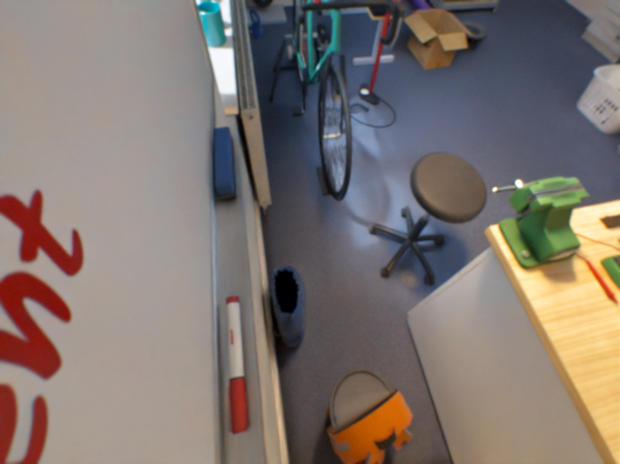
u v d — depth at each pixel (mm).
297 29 977
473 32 2536
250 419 285
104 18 165
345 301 1425
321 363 1283
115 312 138
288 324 1030
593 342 579
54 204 108
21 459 81
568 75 2476
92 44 149
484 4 2897
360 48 2556
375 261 1537
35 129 103
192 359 235
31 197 98
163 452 164
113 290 139
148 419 153
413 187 1101
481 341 840
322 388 1234
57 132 115
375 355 1306
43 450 88
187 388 215
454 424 1051
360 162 1880
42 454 88
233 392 281
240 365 296
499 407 797
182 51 344
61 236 109
